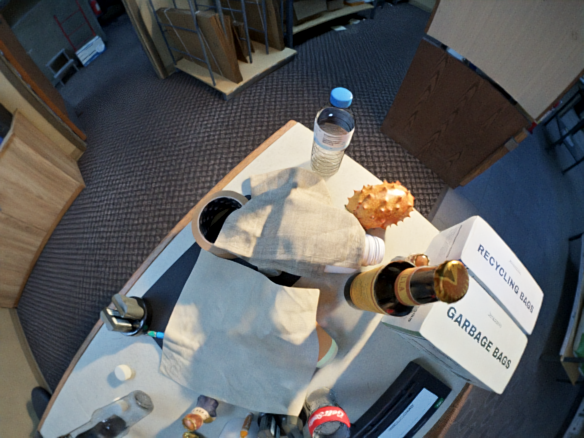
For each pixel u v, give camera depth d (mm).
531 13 230
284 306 259
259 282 314
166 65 1508
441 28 590
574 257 1071
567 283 995
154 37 1203
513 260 233
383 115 1431
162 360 293
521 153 1421
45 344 818
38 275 994
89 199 1208
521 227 1176
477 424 718
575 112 2247
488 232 248
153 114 1440
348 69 1601
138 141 1356
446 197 1236
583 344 457
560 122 1329
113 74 1718
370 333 321
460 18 489
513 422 642
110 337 300
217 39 989
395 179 1265
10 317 733
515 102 607
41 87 763
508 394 762
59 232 1120
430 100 935
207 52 1210
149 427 242
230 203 360
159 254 359
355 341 317
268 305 266
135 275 343
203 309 327
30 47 961
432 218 1188
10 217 674
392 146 1343
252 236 317
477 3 379
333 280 349
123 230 1142
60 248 1082
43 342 819
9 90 439
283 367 295
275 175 399
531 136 1532
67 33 1402
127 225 1153
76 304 967
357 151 1321
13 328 703
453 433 725
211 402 266
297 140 433
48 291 966
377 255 309
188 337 307
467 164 1034
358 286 269
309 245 285
